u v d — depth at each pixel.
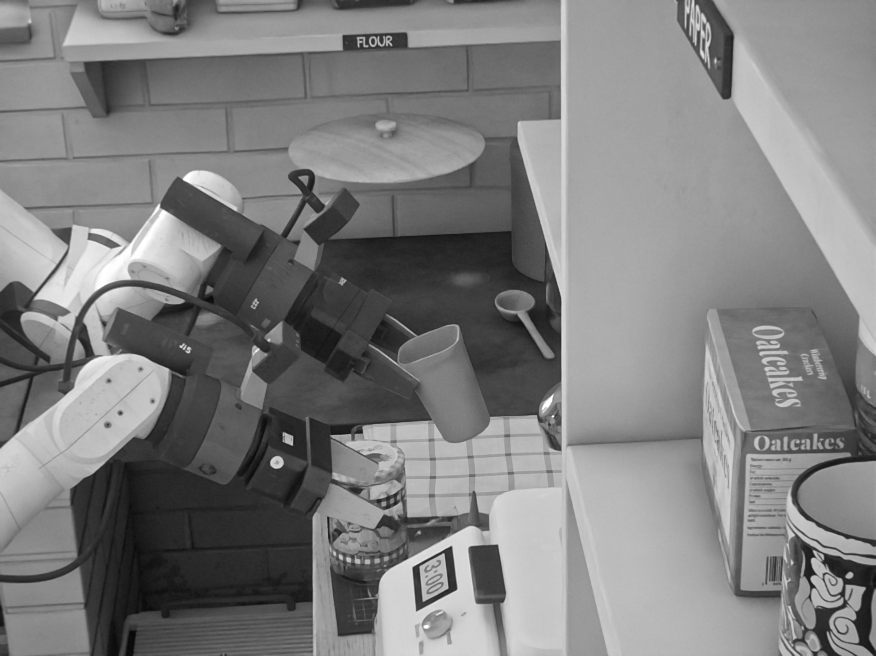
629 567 1.049
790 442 0.980
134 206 2.964
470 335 2.694
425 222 3.007
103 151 2.922
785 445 0.980
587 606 1.225
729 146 1.096
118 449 1.757
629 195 1.105
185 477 3.176
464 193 2.991
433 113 2.931
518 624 1.513
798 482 0.936
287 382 2.580
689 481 1.129
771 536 1.003
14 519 1.755
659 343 1.147
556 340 2.673
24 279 2.092
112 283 1.779
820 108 0.537
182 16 2.680
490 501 2.240
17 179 2.933
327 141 2.761
